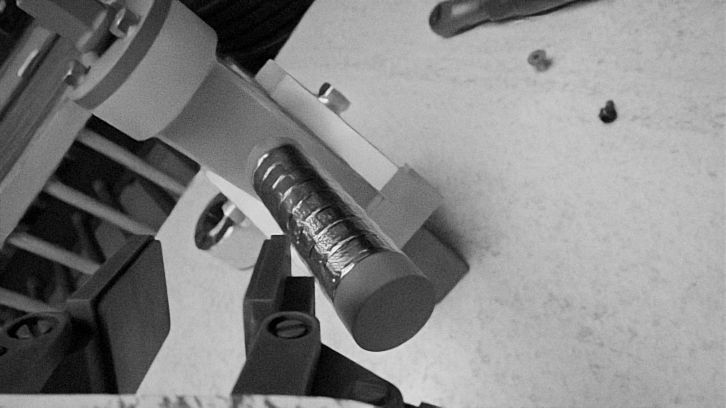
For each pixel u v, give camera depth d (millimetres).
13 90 1375
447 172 459
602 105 390
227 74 241
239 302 564
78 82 228
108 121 232
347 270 178
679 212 321
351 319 170
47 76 1202
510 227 393
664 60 374
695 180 323
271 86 319
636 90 378
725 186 311
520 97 445
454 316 389
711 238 303
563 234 363
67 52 1133
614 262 332
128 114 223
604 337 316
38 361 92
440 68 529
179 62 219
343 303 175
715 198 311
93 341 109
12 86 1480
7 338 99
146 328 134
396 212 322
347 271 178
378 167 293
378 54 612
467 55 512
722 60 347
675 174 333
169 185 1067
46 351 95
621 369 302
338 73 649
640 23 402
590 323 325
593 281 335
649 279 314
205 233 555
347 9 711
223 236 535
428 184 322
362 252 180
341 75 643
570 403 311
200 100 241
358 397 89
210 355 554
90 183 2075
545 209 381
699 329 286
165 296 149
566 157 390
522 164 412
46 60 1278
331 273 184
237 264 567
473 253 403
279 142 254
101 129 2033
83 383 107
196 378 551
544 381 326
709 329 283
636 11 409
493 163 431
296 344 98
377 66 602
